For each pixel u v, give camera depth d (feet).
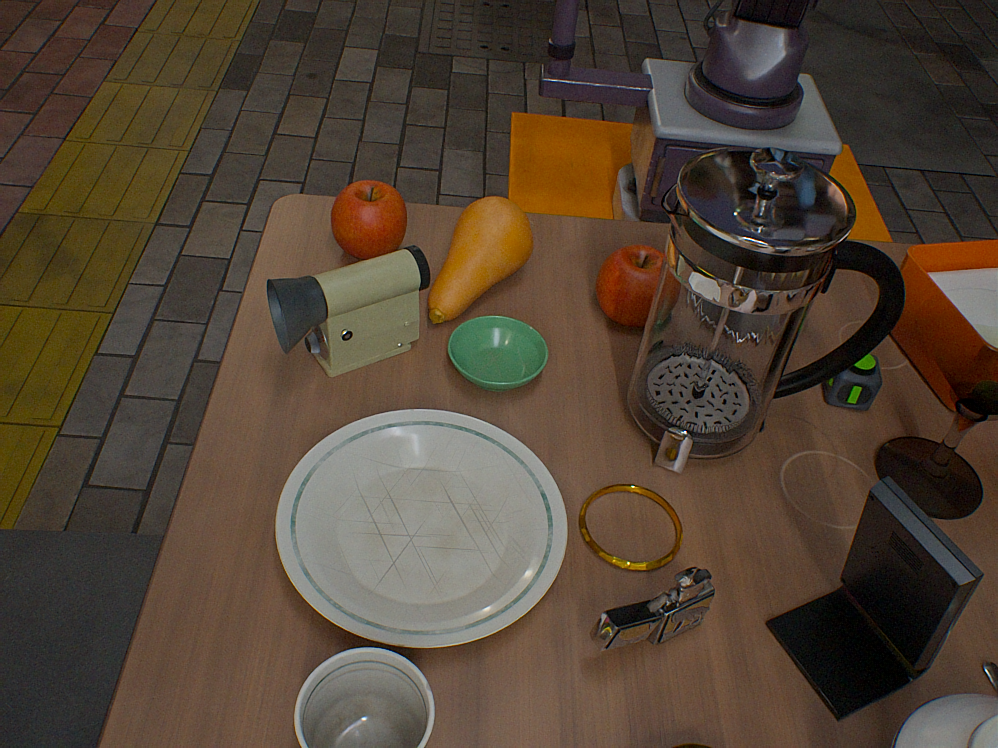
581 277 2.616
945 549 1.520
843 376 2.255
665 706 1.717
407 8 9.616
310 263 2.557
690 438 2.050
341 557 1.869
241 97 8.030
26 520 4.778
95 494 4.930
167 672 1.681
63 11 8.906
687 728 1.690
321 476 1.965
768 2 3.116
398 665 1.546
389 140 7.743
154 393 5.488
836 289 2.679
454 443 2.073
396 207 2.500
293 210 2.727
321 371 2.262
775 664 1.798
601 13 9.949
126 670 1.677
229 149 7.436
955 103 9.132
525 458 2.038
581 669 1.756
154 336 5.827
